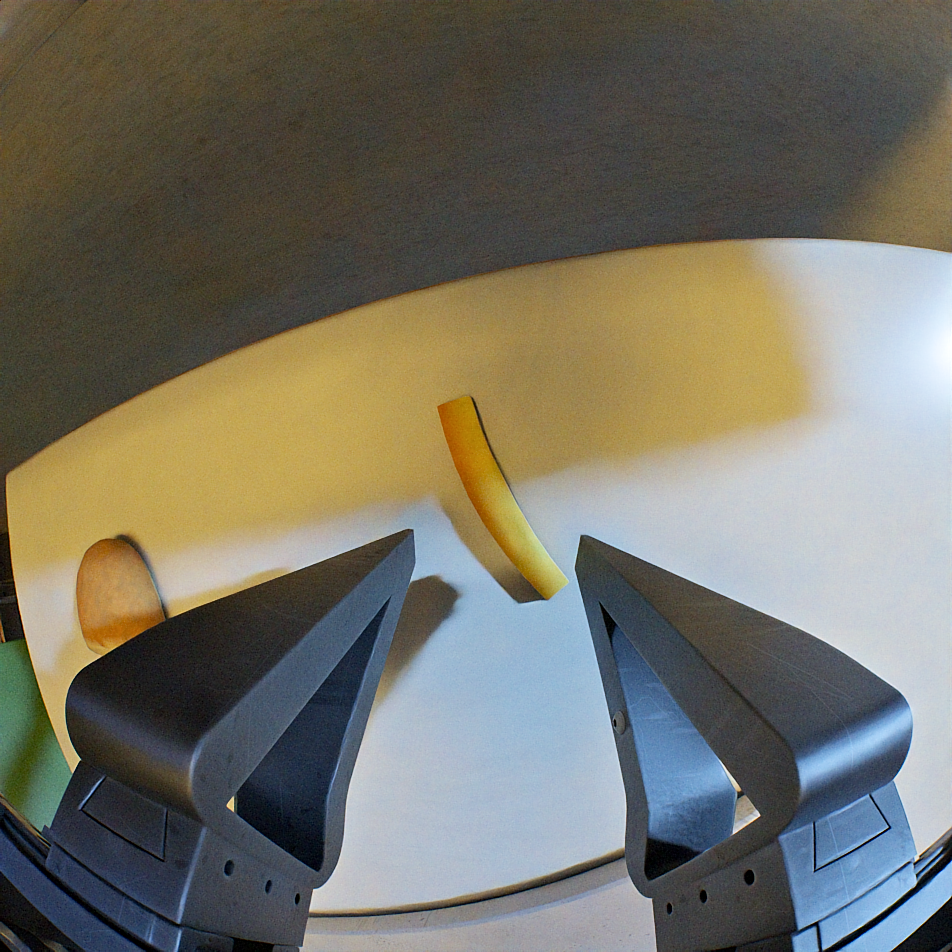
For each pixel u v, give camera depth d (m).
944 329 0.100
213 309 0.315
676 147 0.215
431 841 0.119
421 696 0.123
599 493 0.120
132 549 0.138
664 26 0.118
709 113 0.179
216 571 0.136
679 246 0.121
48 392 0.323
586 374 0.123
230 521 0.137
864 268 0.109
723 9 0.096
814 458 0.110
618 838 0.110
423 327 0.131
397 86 0.155
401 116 0.177
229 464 0.138
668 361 0.119
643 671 0.072
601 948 0.091
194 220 0.206
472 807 0.118
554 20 0.121
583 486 0.121
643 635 0.063
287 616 0.053
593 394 0.122
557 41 0.135
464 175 0.236
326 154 0.192
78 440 0.156
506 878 0.114
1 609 1.194
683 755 0.058
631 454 0.119
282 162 0.187
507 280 0.128
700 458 0.116
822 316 0.112
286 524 0.133
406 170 0.222
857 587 0.104
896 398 0.105
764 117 0.172
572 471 0.121
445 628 0.124
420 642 0.124
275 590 0.060
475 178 0.240
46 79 0.052
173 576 0.140
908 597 0.099
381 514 0.129
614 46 0.136
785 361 0.113
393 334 0.132
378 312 0.133
